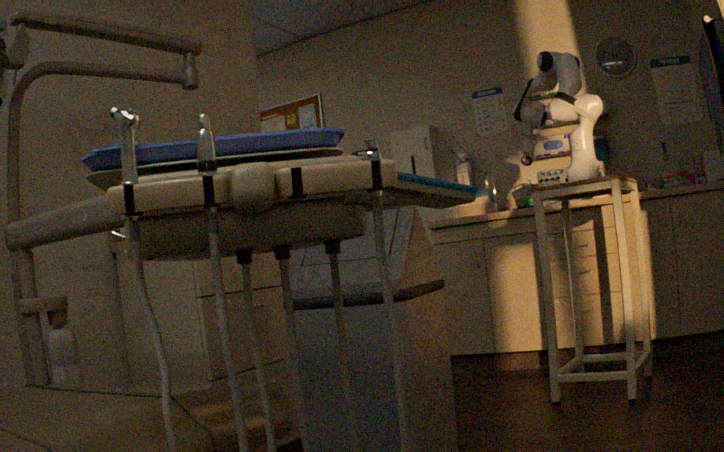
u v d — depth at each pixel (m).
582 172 2.368
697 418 1.773
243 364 1.876
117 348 1.926
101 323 1.880
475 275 3.321
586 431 1.977
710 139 3.109
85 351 1.799
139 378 1.908
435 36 3.971
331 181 0.625
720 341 2.686
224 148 0.710
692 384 2.213
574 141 2.455
